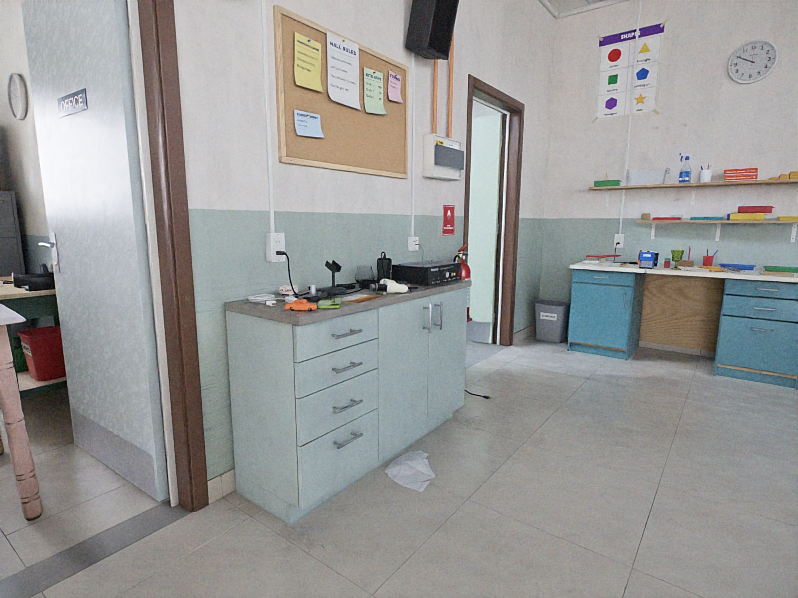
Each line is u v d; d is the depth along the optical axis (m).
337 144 2.120
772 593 1.365
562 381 3.183
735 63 3.416
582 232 4.260
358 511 1.743
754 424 2.514
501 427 2.464
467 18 2.943
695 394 2.952
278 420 1.618
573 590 1.373
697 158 3.651
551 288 4.507
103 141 1.652
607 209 4.104
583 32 4.036
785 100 3.290
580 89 4.111
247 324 1.657
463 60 2.958
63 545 1.554
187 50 1.538
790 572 1.448
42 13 1.807
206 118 1.616
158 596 1.344
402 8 2.413
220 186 1.686
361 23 2.182
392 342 1.930
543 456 2.160
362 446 1.840
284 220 1.938
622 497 1.840
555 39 4.185
